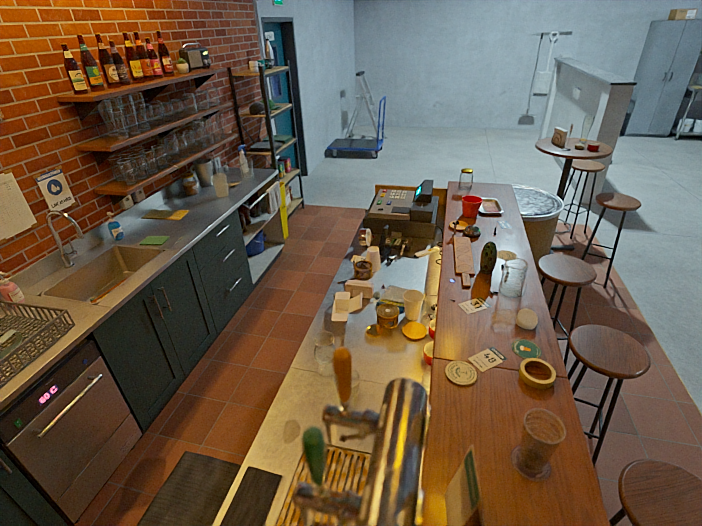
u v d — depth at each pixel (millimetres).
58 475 1656
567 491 879
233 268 2945
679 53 6337
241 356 2754
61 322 1749
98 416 1837
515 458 950
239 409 2372
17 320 1780
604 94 4209
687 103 6997
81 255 2289
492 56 7388
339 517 602
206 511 1869
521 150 6668
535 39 7079
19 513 1515
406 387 767
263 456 1157
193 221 2633
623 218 2994
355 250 2178
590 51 6965
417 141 7394
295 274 3630
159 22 2731
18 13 1846
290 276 3604
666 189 5009
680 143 6705
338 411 759
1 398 1399
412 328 1593
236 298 3034
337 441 1190
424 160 6390
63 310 1692
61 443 1657
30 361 1548
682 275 3380
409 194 2492
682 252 3700
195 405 2409
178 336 2379
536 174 5646
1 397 1403
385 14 7468
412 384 775
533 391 1119
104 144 2199
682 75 6476
